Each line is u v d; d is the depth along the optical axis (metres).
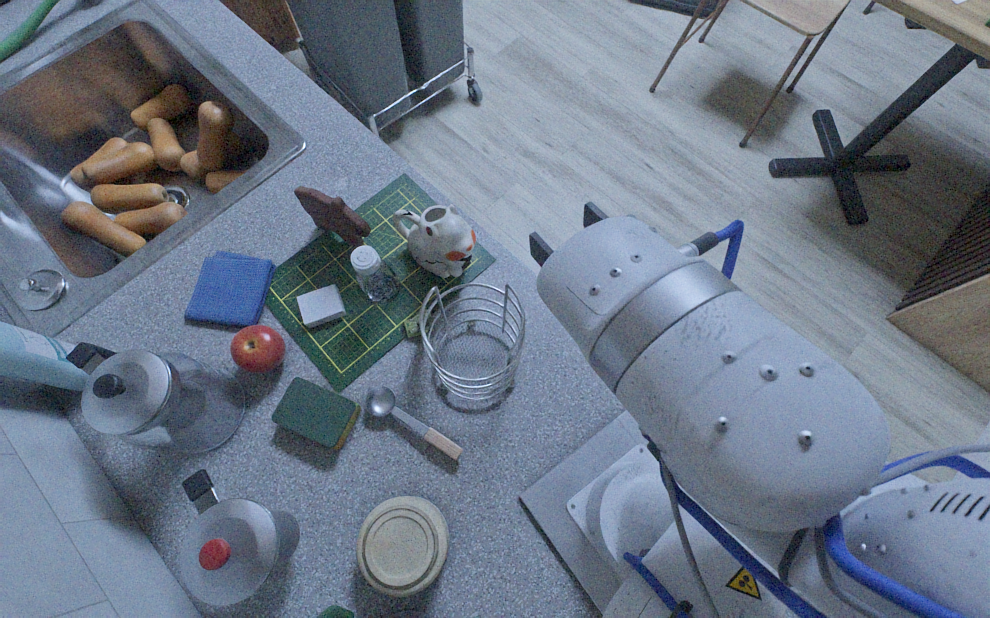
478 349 0.615
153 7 0.857
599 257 0.222
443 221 0.557
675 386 0.179
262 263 0.659
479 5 2.120
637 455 0.566
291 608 0.528
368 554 0.492
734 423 0.164
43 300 0.653
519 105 1.919
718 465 0.166
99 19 0.849
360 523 0.558
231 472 0.580
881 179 1.770
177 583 0.536
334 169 0.733
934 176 1.772
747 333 0.175
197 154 0.864
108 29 0.844
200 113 0.808
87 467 0.564
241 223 0.702
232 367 0.626
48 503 0.475
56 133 0.888
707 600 0.191
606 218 0.254
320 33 1.464
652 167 1.805
